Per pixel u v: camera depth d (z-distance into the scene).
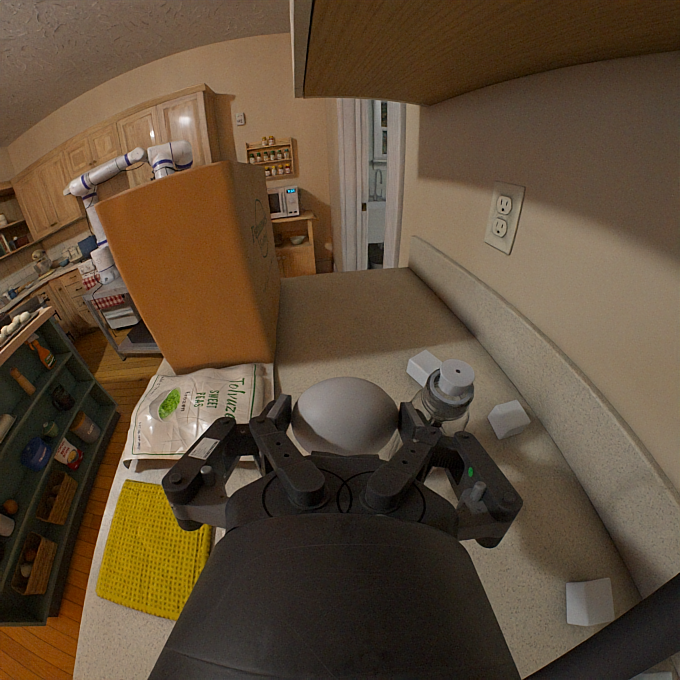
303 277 0.640
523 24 0.071
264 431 0.109
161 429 0.234
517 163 0.242
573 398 0.203
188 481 0.066
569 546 0.126
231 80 1.343
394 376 0.352
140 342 1.650
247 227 0.275
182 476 0.068
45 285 1.464
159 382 0.308
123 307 1.891
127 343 1.658
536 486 0.192
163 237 0.222
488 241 0.352
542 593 0.100
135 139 1.250
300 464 0.077
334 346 0.411
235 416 0.269
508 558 0.140
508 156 0.253
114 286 1.253
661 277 0.099
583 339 0.204
